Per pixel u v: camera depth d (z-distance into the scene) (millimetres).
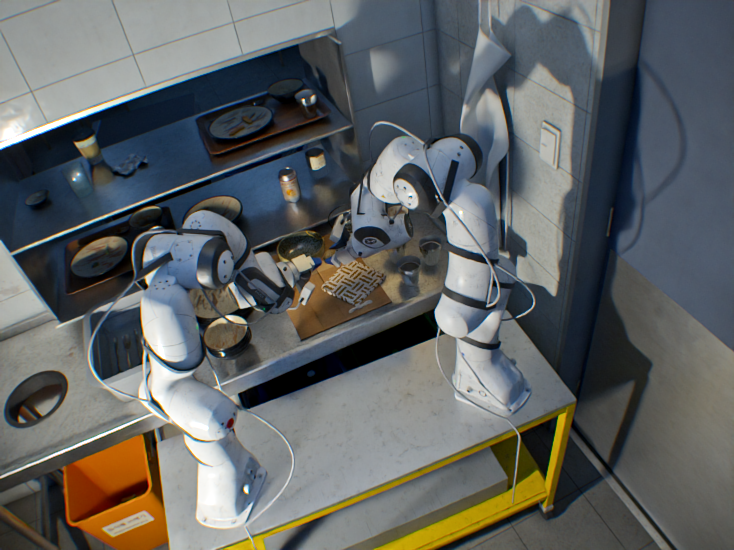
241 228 2007
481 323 1306
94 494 2103
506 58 1480
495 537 1985
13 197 1795
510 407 1485
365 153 2025
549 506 1945
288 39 1661
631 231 1479
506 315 1728
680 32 1078
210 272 1090
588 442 2182
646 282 1498
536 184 1650
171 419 1196
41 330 1852
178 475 1486
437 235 1903
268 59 5649
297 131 1841
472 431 1460
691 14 1034
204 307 1762
